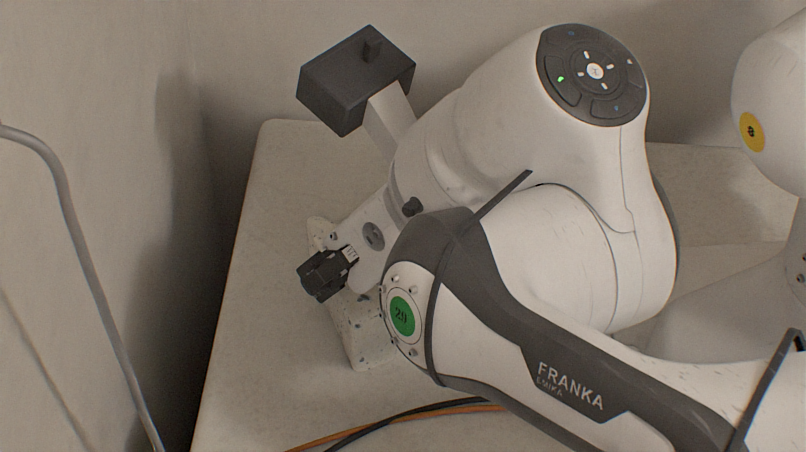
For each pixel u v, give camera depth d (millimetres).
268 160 1325
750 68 862
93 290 825
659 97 1396
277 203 1294
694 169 1314
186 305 1454
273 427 1152
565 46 881
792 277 1033
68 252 1054
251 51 1400
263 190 1303
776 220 1277
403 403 1165
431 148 965
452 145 949
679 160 1321
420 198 990
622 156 882
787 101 838
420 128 986
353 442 1143
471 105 919
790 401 741
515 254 854
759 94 852
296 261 1254
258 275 1245
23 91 937
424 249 856
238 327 1212
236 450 1140
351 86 1028
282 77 1421
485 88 907
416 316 857
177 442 1456
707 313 1097
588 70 880
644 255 895
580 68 878
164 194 1331
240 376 1182
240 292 1234
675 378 767
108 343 1177
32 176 965
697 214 1282
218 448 1141
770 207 1287
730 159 1321
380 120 1033
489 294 829
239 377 1181
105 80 1119
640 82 890
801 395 742
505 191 887
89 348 1124
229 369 1186
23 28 929
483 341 832
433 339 855
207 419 1159
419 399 1167
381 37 1034
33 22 947
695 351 1088
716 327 1085
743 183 1304
